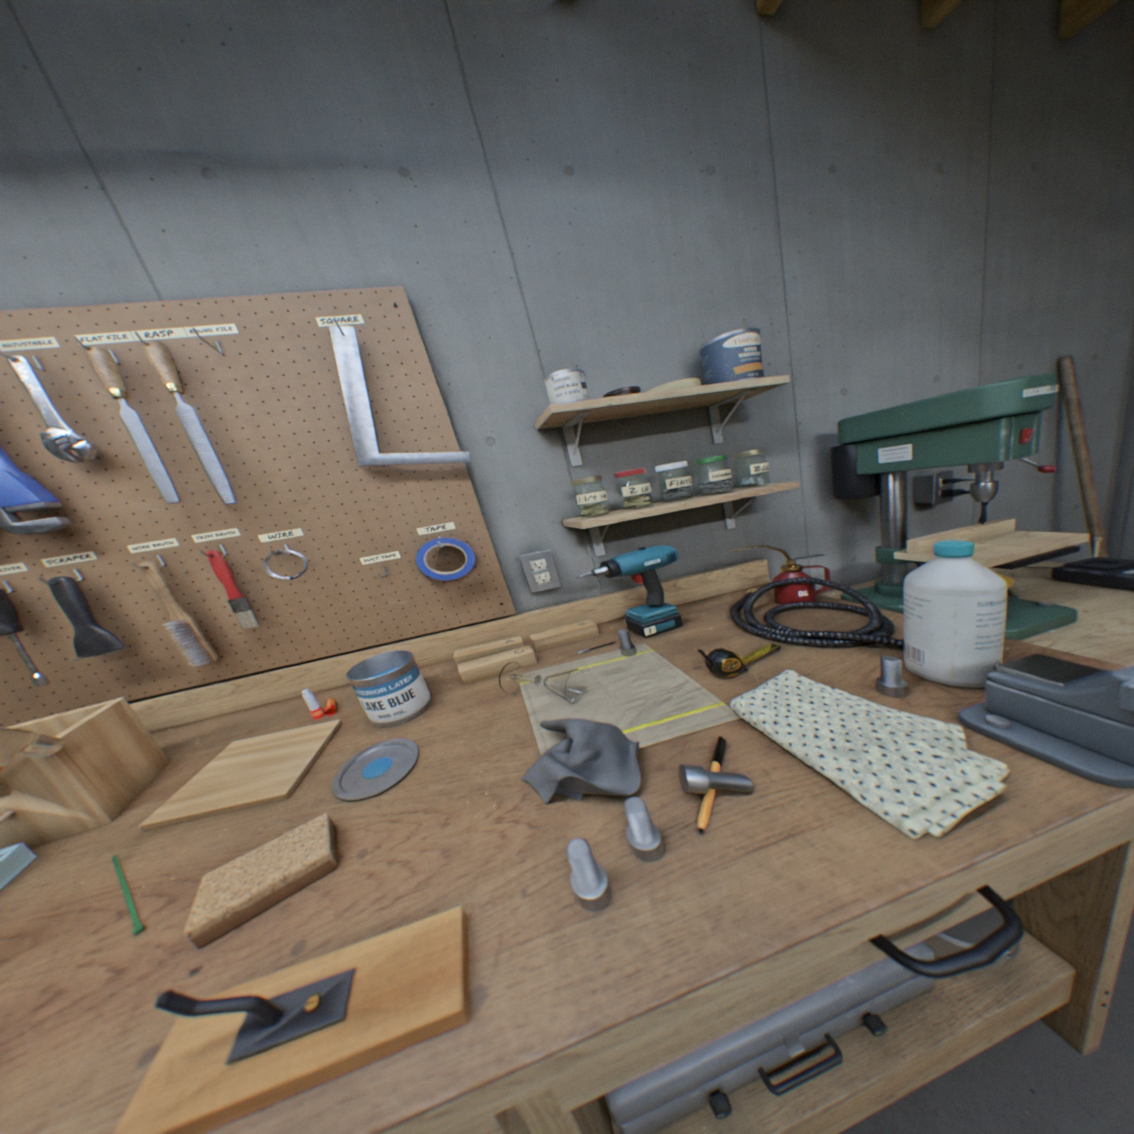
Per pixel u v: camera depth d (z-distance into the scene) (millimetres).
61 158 538
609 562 720
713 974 238
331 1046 225
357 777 482
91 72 526
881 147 798
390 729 584
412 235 650
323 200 613
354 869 354
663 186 721
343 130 599
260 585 697
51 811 455
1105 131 911
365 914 312
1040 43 824
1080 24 808
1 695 645
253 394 629
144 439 572
